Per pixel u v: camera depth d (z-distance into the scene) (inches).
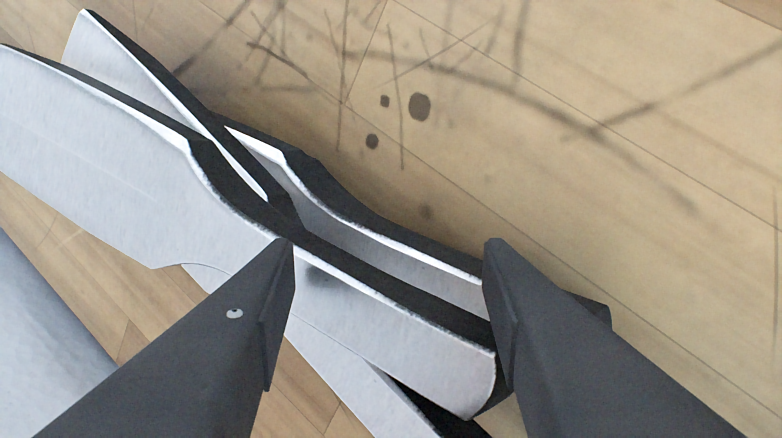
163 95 9.50
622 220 8.12
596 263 8.38
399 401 7.78
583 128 8.23
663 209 7.82
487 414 9.62
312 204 9.03
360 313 7.04
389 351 6.87
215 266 8.17
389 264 8.42
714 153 7.43
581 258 8.48
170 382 4.56
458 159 9.30
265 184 8.91
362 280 7.13
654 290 8.02
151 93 9.64
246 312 5.52
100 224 9.42
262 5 10.99
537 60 8.44
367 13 9.82
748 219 7.33
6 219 17.08
